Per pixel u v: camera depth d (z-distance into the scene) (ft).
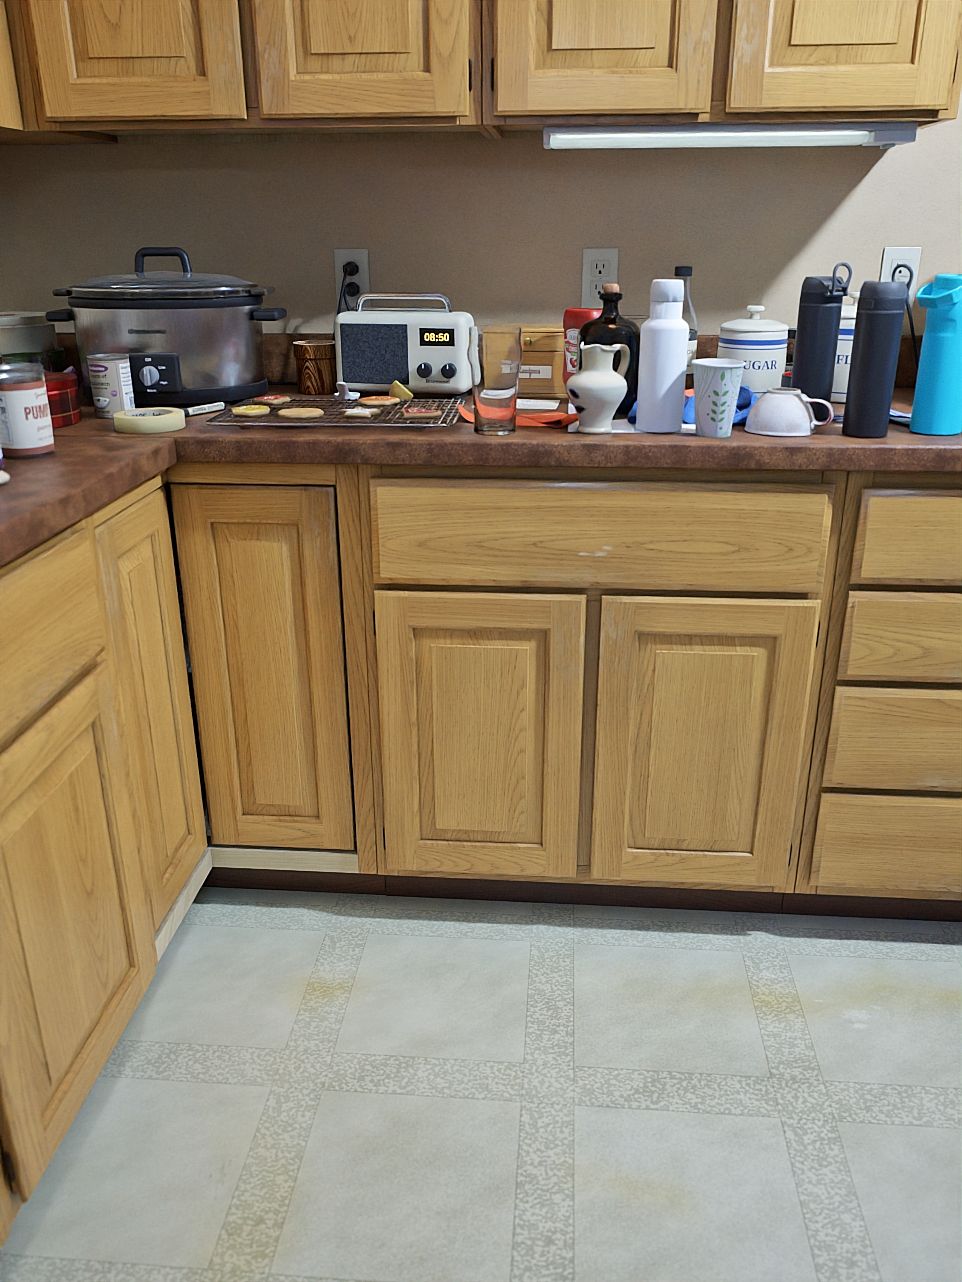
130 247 7.006
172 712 5.811
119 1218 4.531
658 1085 5.220
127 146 6.772
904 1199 4.601
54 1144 4.324
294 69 5.576
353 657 5.839
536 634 5.647
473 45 5.510
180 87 5.639
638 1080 5.251
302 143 6.679
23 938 4.032
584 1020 5.651
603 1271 4.290
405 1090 5.197
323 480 5.473
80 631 4.432
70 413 5.651
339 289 6.979
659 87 5.450
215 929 6.401
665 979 5.957
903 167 6.446
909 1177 4.708
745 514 5.279
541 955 6.158
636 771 5.906
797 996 5.820
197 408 5.949
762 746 5.786
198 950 6.215
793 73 5.376
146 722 5.412
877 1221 4.500
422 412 5.487
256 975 6.004
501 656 5.684
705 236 6.686
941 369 5.152
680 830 5.997
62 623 4.270
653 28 5.356
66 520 4.198
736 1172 4.737
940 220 6.539
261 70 5.576
